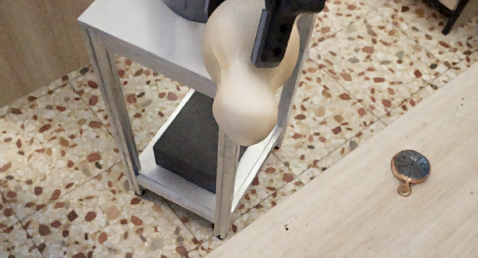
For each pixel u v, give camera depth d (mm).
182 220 1531
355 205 531
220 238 1495
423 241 513
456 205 535
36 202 1543
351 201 533
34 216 1520
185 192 1409
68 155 1630
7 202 1540
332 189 540
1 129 1670
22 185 1570
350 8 2016
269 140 1507
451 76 1857
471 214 531
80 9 1612
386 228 519
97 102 1740
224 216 1327
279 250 503
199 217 1538
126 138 1248
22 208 1531
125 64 1829
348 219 523
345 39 1931
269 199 1578
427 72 1862
